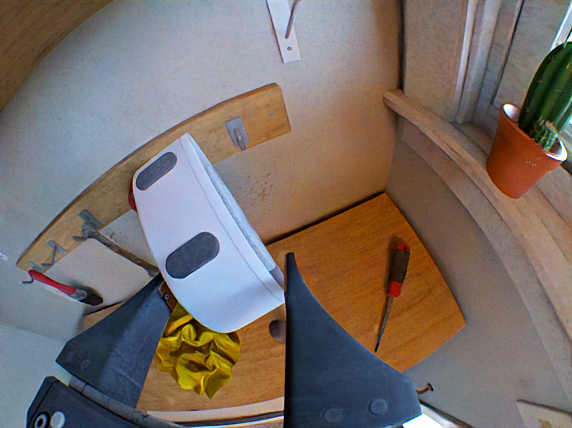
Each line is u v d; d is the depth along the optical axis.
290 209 0.432
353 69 0.238
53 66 0.093
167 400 0.301
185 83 0.192
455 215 0.282
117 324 0.065
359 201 0.499
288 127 0.267
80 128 0.163
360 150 0.368
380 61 0.234
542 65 0.051
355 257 0.407
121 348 0.056
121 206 0.257
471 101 0.175
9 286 0.239
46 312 0.392
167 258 0.088
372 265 0.390
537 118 0.075
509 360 0.160
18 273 0.236
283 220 0.452
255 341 0.359
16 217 0.169
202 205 0.095
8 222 0.162
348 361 0.051
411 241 0.394
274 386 0.304
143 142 0.223
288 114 0.271
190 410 0.287
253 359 0.340
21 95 0.086
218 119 0.226
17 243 0.196
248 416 0.273
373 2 0.156
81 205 0.220
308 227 0.506
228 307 0.095
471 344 0.275
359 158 0.384
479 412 0.212
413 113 0.241
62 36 0.075
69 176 0.195
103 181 0.215
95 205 0.233
